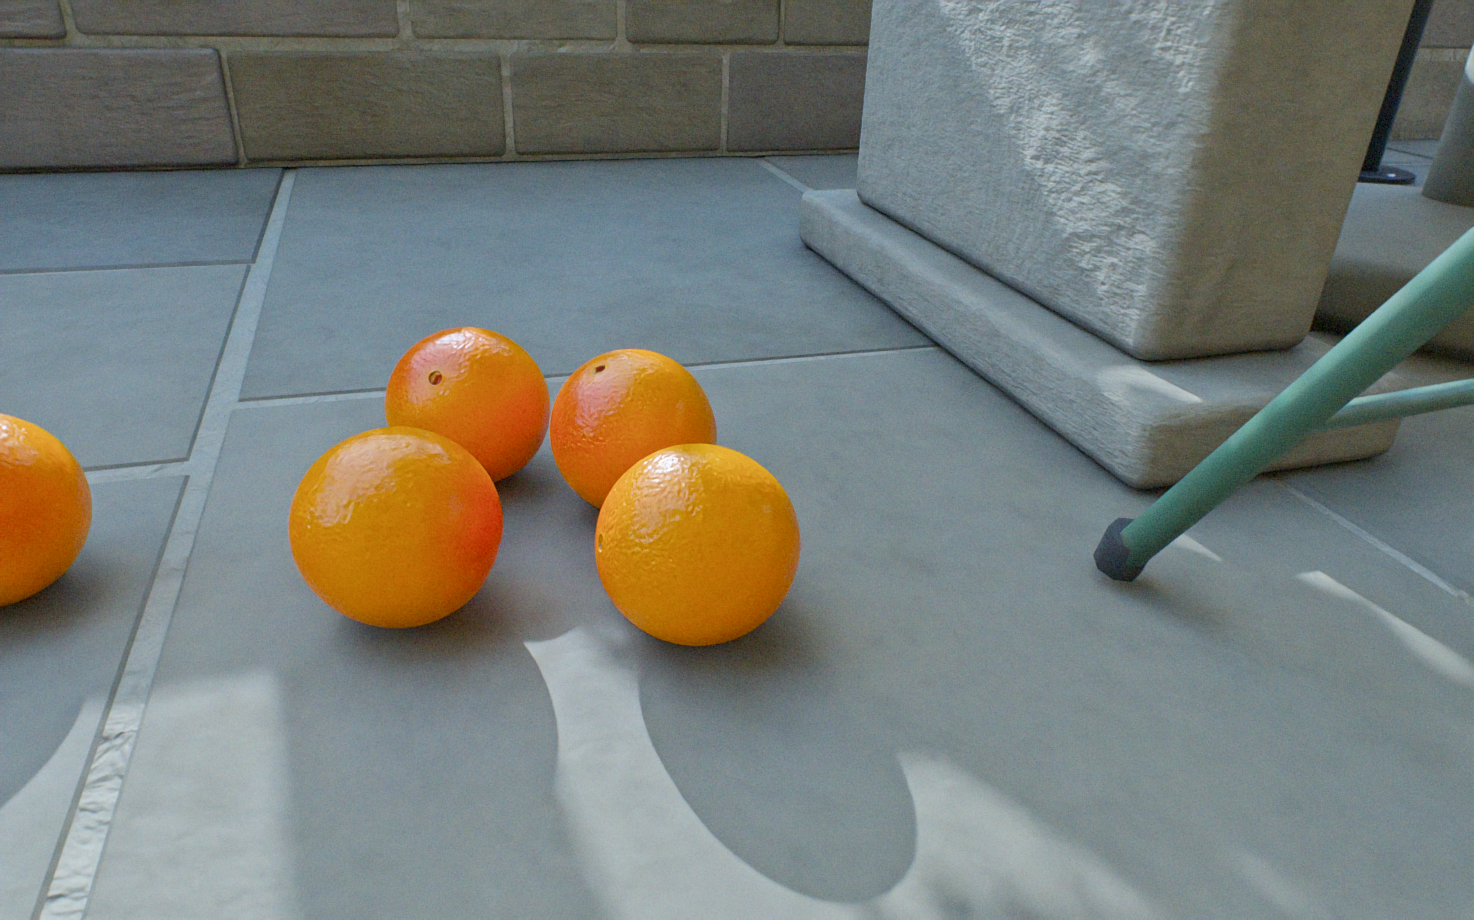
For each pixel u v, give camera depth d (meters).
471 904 0.294
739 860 0.312
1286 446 0.359
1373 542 0.500
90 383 0.612
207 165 1.126
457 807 0.327
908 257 0.740
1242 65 0.482
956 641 0.413
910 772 0.347
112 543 0.458
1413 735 0.372
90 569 0.439
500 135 1.205
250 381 0.623
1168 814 0.334
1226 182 0.510
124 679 0.380
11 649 0.390
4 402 0.584
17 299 0.738
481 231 0.947
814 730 0.364
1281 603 0.445
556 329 0.723
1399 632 0.429
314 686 0.376
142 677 0.381
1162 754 0.359
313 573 0.373
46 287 0.763
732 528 0.363
